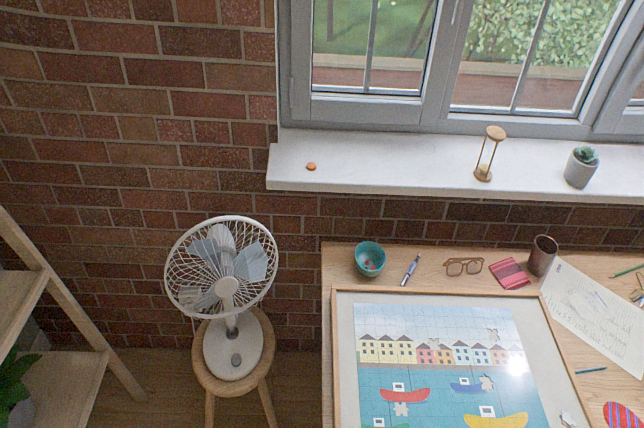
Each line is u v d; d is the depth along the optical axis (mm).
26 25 1088
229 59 1146
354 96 1292
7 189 1381
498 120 1348
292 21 1138
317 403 1777
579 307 1209
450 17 1138
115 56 1138
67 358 1509
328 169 1228
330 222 1481
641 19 1178
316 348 1914
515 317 1117
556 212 1467
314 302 1738
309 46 1177
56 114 1230
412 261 1284
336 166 1238
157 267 1598
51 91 1187
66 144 1286
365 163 1255
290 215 1466
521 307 1139
